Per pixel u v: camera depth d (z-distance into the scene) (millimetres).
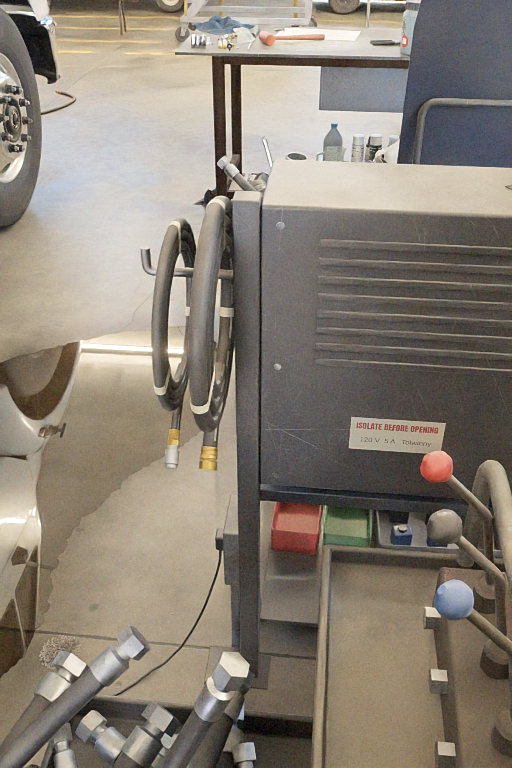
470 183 1173
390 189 1152
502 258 1106
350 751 768
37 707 1106
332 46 3620
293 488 1467
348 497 1450
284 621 1684
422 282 1137
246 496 1423
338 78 3569
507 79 2066
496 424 1277
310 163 1250
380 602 922
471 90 2101
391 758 762
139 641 981
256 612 1614
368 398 1275
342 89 3596
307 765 1181
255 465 1376
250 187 2555
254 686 1732
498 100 2102
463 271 1119
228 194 3922
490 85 2084
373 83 3565
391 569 965
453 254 1111
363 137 4008
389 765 756
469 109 2143
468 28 1976
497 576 684
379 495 1450
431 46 2021
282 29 3921
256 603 1597
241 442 1348
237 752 1056
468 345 1196
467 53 2025
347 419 1306
